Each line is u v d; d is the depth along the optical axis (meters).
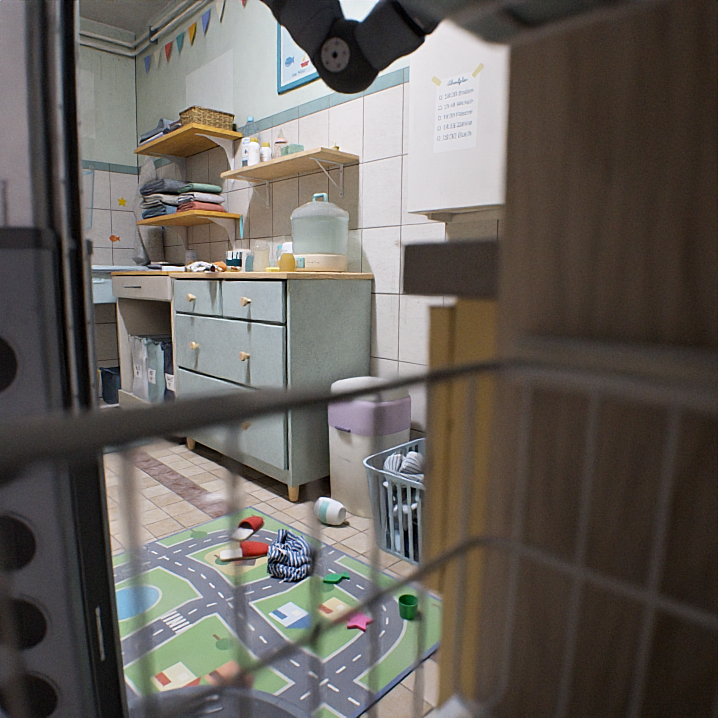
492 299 0.236
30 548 0.416
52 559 0.421
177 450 2.501
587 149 0.174
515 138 0.193
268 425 1.937
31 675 0.432
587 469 0.171
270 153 2.379
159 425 0.105
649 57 0.157
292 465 1.890
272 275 1.818
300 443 1.904
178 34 2.991
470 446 0.188
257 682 1.049
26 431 0.114
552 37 0.178
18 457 0.087
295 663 1.106
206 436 2.344
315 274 1.845
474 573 0.266
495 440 0.212
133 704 0.722
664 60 0.154
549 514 0.198
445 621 0.283
